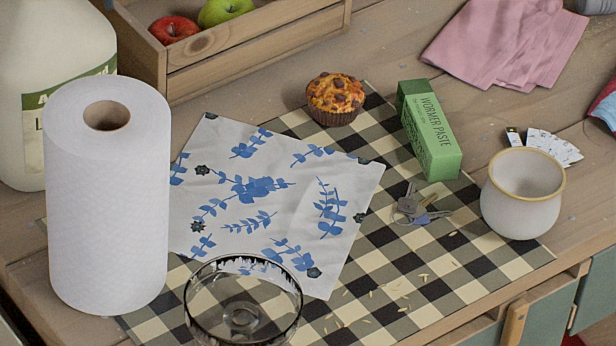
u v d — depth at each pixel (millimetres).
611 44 2095
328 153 1911
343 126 1947
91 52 1747
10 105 1739
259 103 1968
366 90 1997
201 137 1916
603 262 1906
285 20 1980
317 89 1935
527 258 1815
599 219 1868
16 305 1816
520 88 2017
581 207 1880
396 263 1795
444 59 2033
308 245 1804
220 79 1972
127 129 1584
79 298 1701
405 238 1823
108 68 1779
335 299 1752
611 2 2109
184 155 1892
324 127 1944
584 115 1995
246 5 1981
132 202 1603
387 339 1717
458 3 2134
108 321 1710
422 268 1793
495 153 1935
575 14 2116
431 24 2099
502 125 1971
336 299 1752
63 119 1588
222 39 1927
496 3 2123
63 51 1729
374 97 1989
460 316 1774
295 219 1831
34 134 1767
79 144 1565
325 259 1790
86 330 1699
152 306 1727
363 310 1743
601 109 1972
